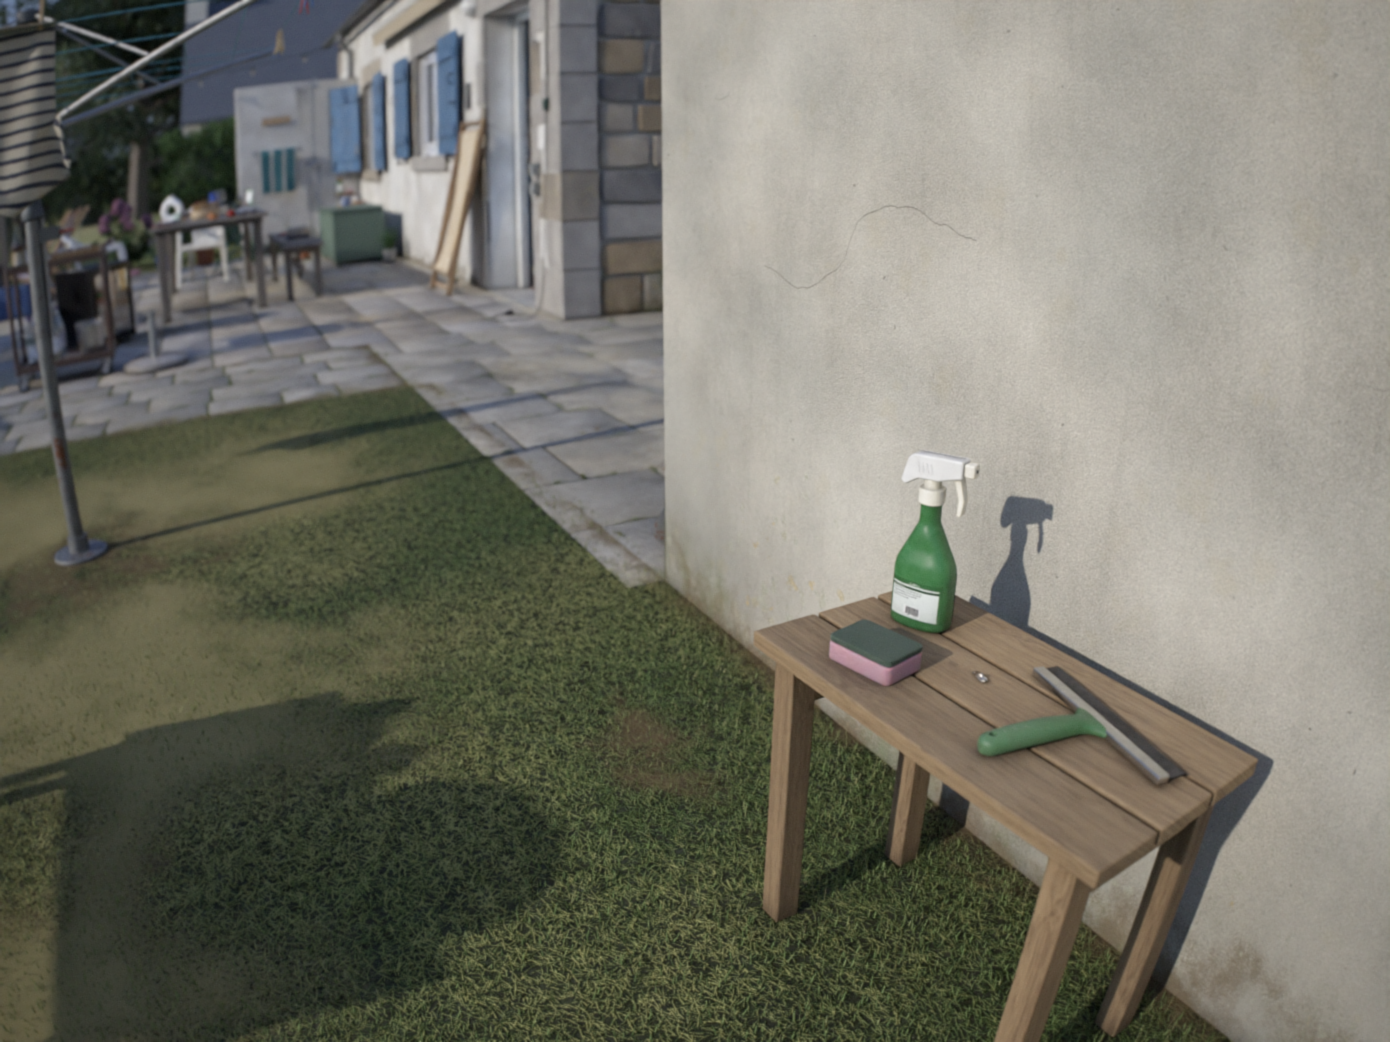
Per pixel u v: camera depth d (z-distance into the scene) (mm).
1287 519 939
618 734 1833
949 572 1196
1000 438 1347
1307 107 800
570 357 4935
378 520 2862
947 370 1422
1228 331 969
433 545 2675
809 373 1750
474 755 1762
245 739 1774
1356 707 876
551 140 5653
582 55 5412
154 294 8666
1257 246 907
